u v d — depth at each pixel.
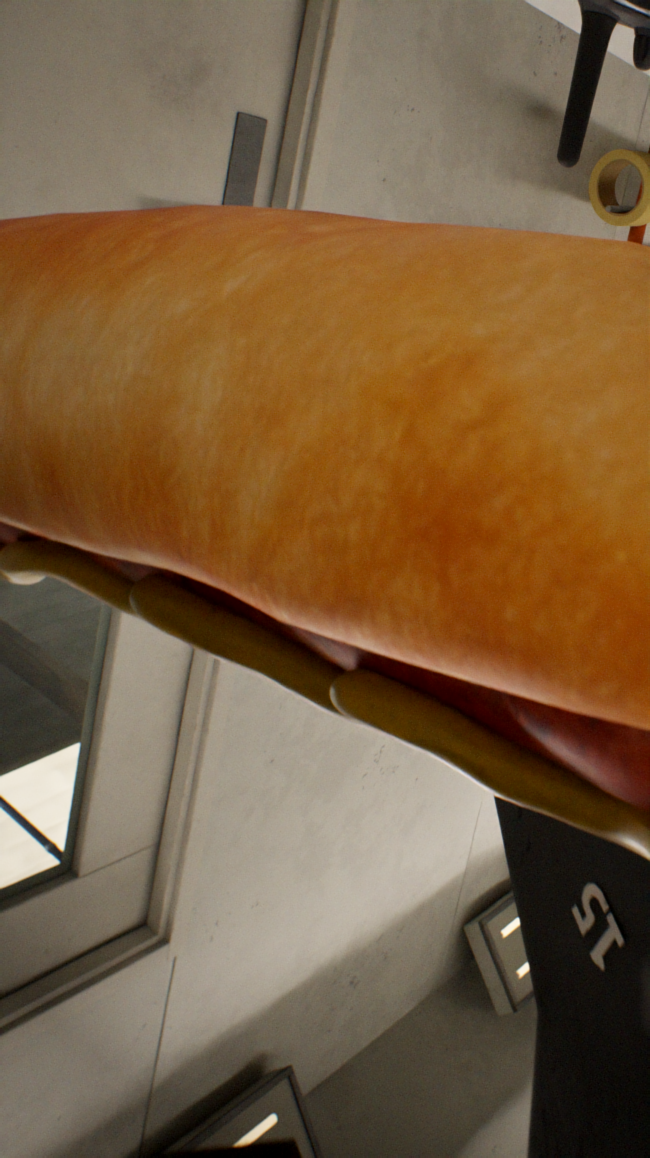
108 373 0.090
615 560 0.064
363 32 1.276
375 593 0.074
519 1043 2.129
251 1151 0.073
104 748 1.288
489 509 0.068
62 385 0.094
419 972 2.130
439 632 0.071
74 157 1.037
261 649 0.106
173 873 1.410
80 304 0.096
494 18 1.474
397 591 0.073
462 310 0.076
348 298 0.079
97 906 1.355
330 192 1.306
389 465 0.072
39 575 0.131
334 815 1.709
